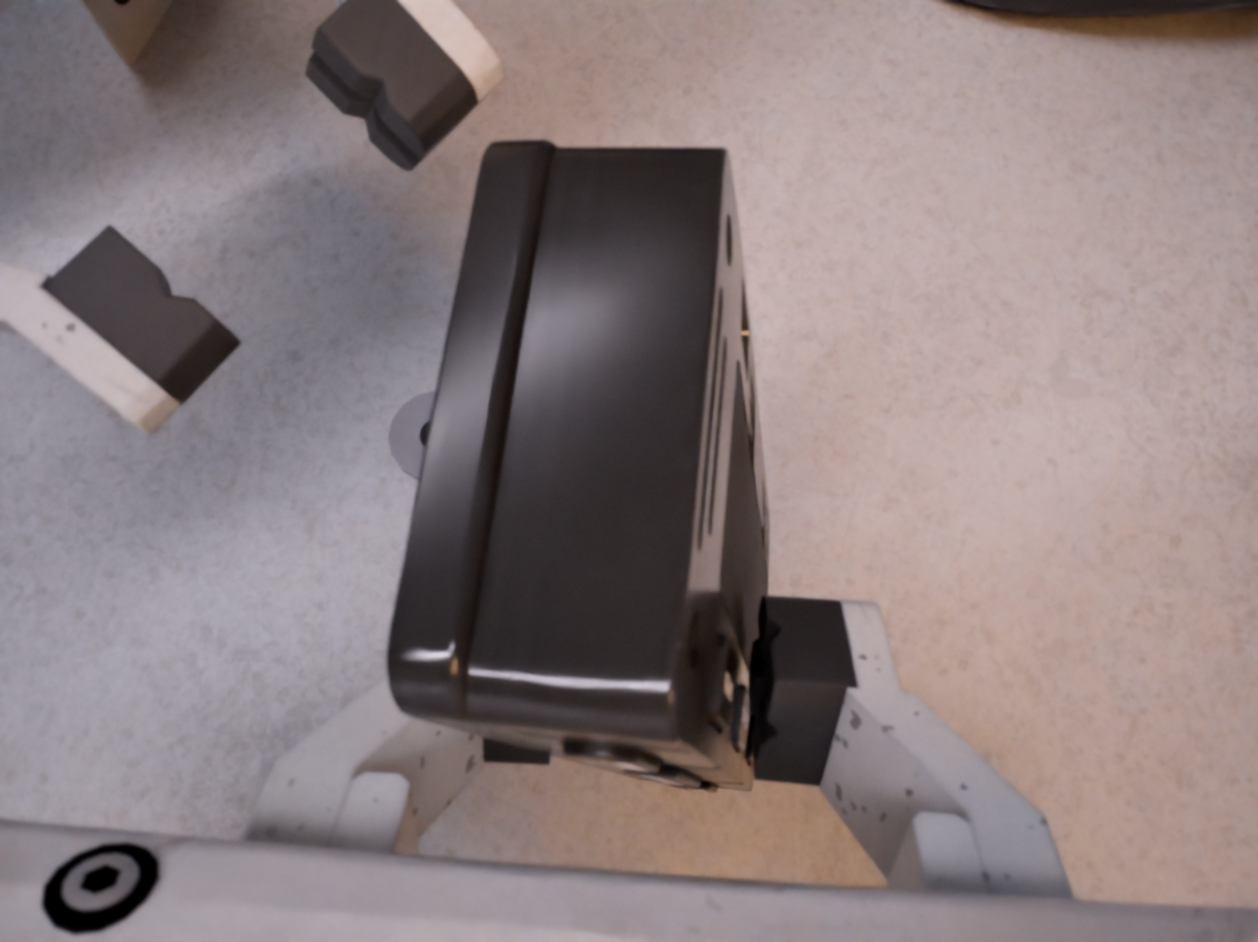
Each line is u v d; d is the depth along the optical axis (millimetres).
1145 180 297
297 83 312
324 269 291
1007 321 284
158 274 101
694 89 309
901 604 259
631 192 87
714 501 85
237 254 293
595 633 73
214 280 291
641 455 78
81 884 72
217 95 311
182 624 260
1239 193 296
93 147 306
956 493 268
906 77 310
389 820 88
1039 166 299
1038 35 314
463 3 321
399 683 74
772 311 285
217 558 265
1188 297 285
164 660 257
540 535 77
